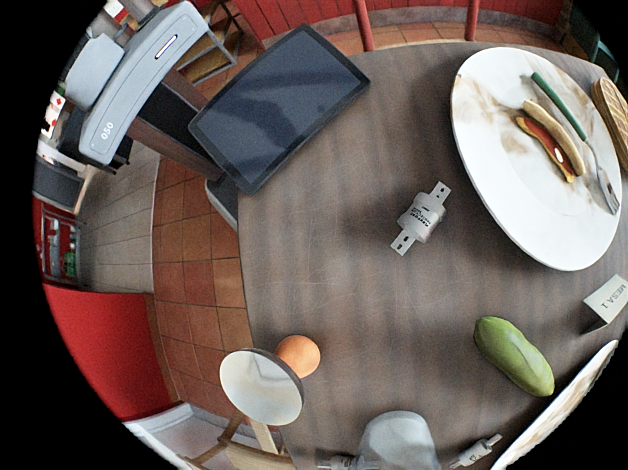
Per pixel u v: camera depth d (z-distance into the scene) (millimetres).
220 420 839
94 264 1422
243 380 105
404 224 170
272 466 280
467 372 151
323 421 163
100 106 176
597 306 106
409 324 175
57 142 1183
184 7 191
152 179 1339
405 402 155
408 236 178
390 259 191
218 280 1038
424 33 1144
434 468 114
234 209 818
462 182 192
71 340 293
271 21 1083
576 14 430
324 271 200
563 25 712
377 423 153
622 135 112
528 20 915
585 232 137
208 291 1037
